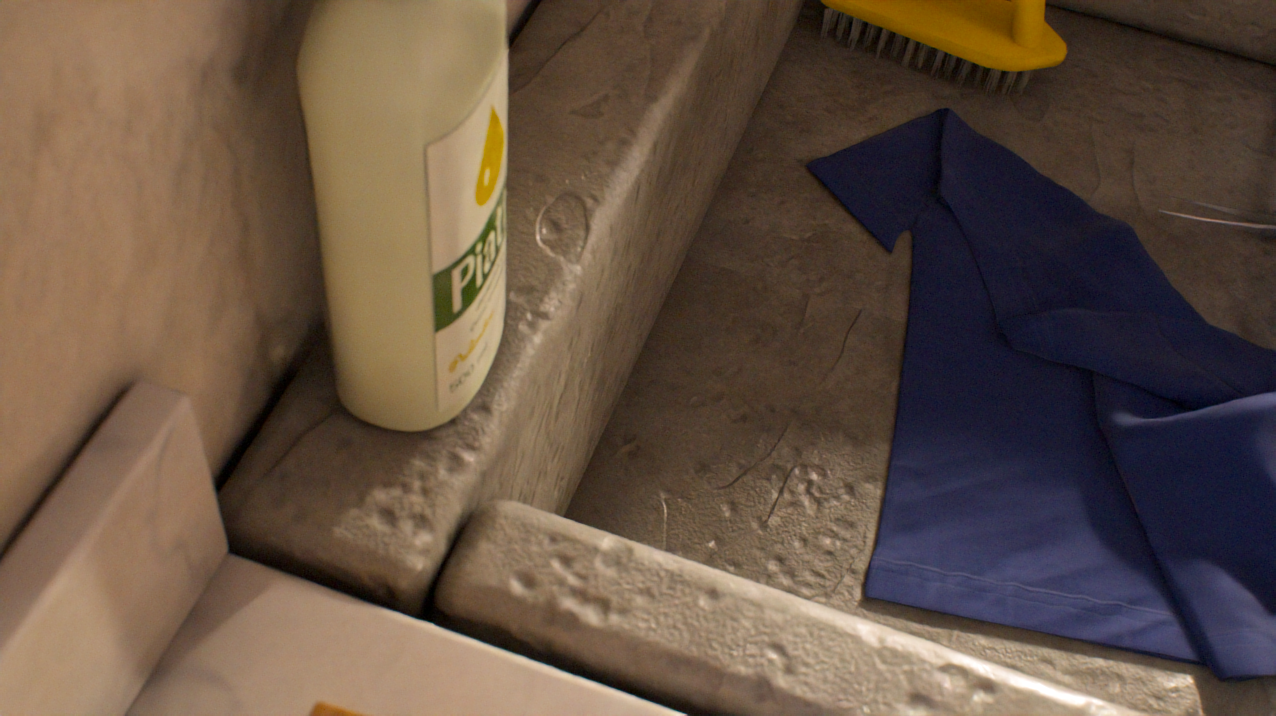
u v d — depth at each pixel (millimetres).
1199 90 1023
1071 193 935
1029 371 851
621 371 791
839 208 926
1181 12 1030
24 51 374
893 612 751
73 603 436
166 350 496
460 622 539
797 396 832
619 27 731
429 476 560
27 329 414
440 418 566
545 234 641
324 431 569
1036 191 936
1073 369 854
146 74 432
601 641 529
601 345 716
